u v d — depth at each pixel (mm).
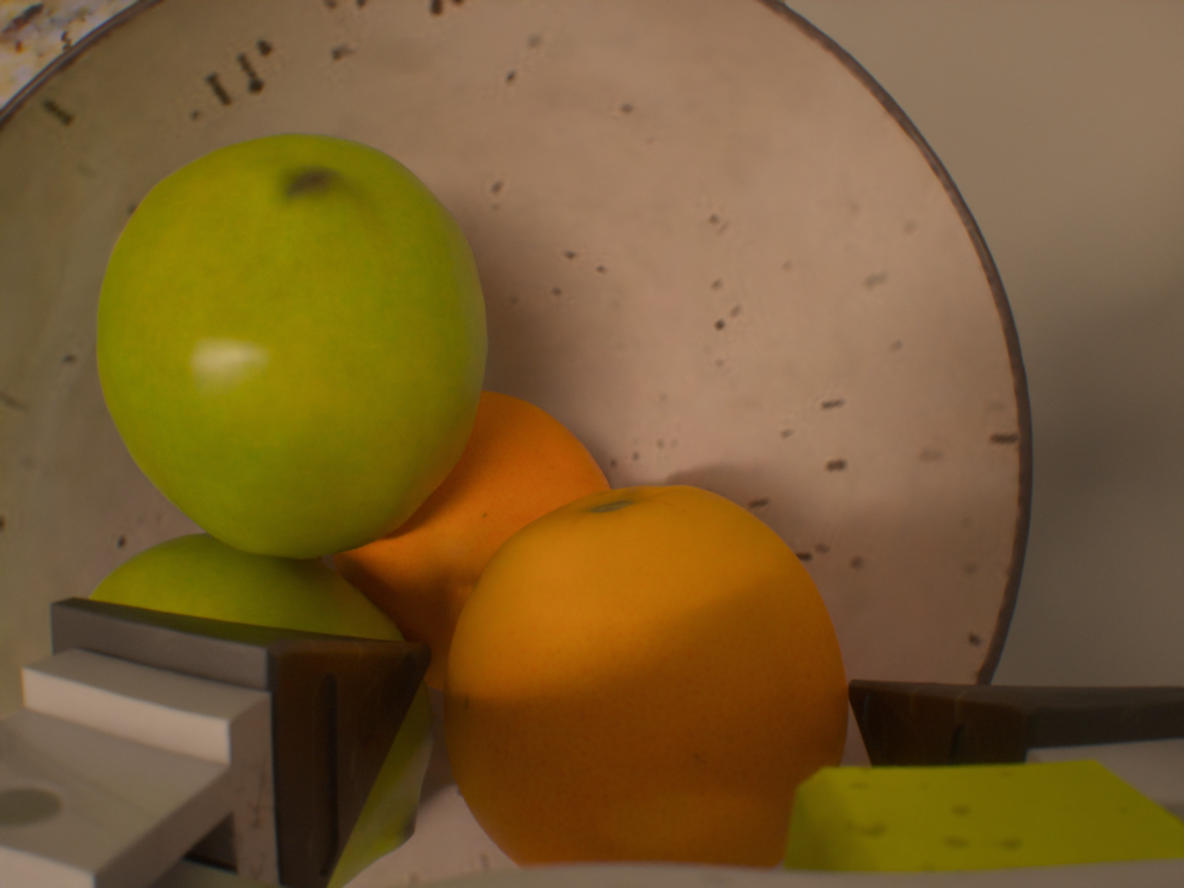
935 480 139
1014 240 176
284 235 96
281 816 64
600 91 142
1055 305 169
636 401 194
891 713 100
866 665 137
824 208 147
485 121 147
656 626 95
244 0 102
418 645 117
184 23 99
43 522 130
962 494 134
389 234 103
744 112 141
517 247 176
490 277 183
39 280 111
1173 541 147
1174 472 143
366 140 142
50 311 117
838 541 154
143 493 154
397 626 146
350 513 109
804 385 164
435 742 177
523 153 155
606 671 94
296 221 96
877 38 200
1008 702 66
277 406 94
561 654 96
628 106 145
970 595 126
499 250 177
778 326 165
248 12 104
